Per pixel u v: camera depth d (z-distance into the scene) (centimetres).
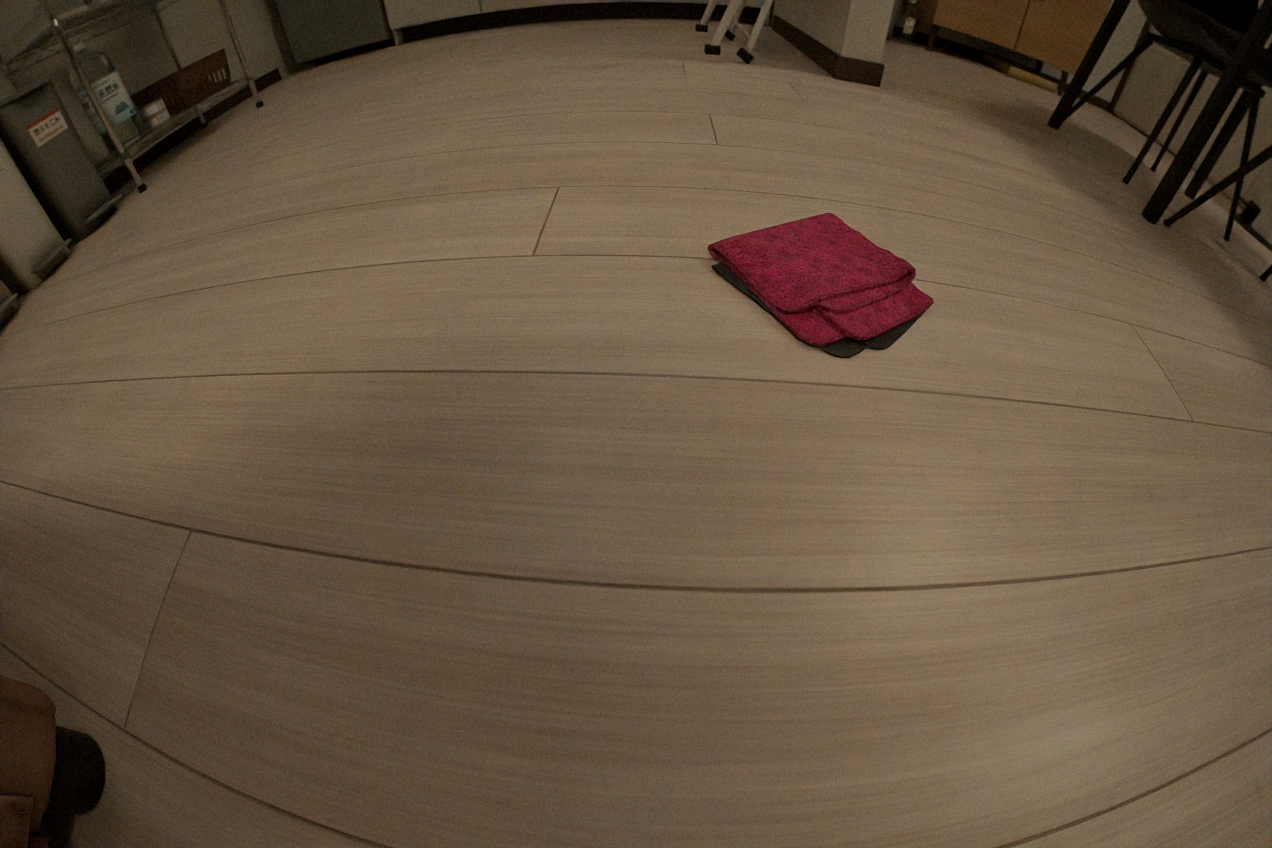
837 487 27.2
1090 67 71.8
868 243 38.4
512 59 98.9
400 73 103.5
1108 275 43.7
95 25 57.3
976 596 22.7
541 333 35.3
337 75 120.2
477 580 24.4
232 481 28.1
